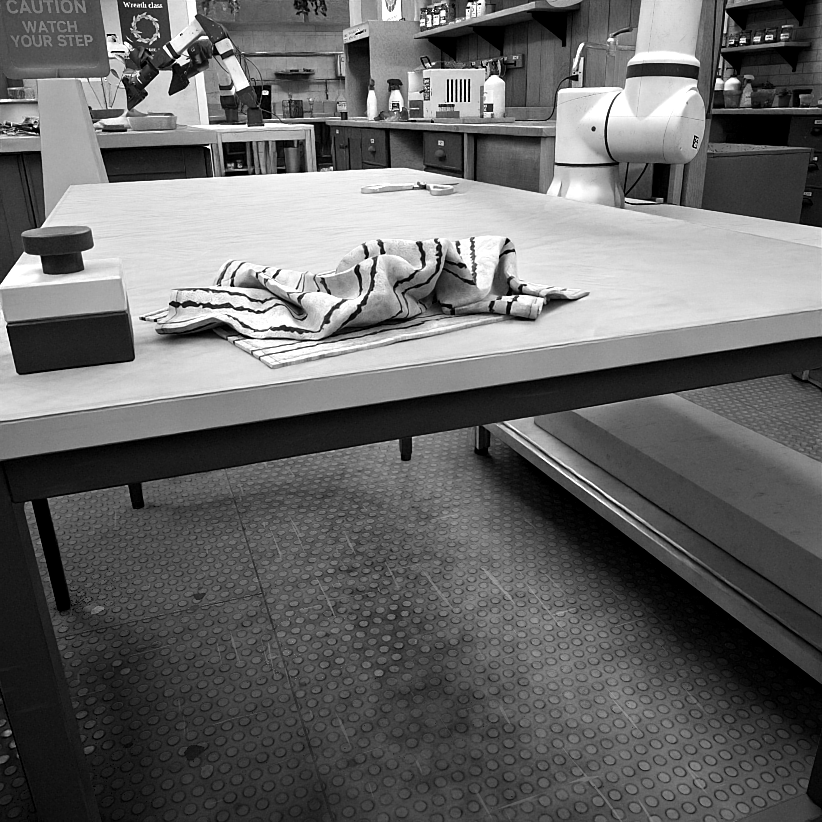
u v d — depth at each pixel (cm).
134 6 621.7
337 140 506.2
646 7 163.9
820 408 247.5
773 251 76.2
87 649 143.9
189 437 43.0
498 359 47.1
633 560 167.9
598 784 112.8
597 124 174.7
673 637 143.4
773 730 121.6
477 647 142.1
